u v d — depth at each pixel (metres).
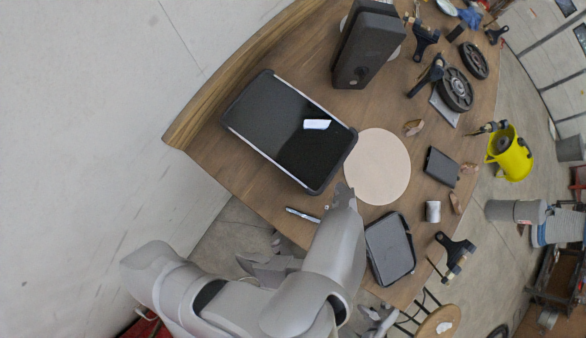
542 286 1.031
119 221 0.322
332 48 0.414
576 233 0.601
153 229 0.498
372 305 1.202
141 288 0.133
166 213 0.525
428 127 0.404
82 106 0.142
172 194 0.494
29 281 0.109
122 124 0.217
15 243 0.087
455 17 0.464
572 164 1.413
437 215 0.348
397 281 0.364
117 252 0.363
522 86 1.541
